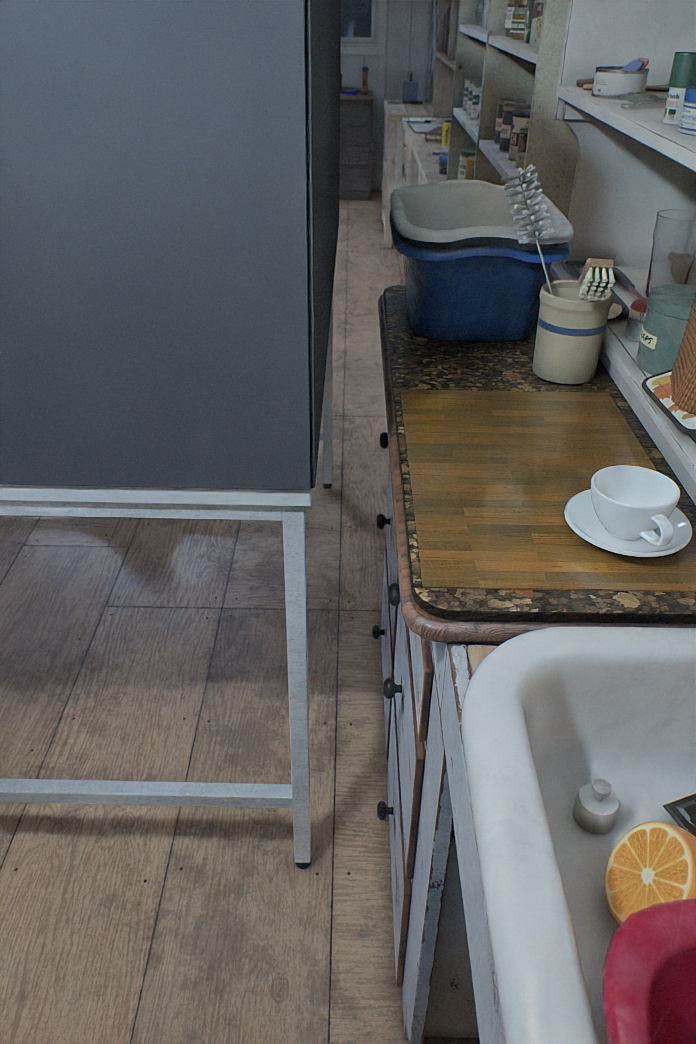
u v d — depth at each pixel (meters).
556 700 0.812
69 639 2.144
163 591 2.319
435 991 1.264
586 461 1.121
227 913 1.519
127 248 0.926
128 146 0.867
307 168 0.883
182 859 1.611
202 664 2.073
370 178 6.488
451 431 1.191
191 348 0.991
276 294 0.953
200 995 1.395
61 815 1.692
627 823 0.811
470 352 1.455
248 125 0.855
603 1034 0.646
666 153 1.004
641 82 1.342
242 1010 1.376
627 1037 0.483
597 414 1.246
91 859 1.608
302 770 1.438
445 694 0.871
